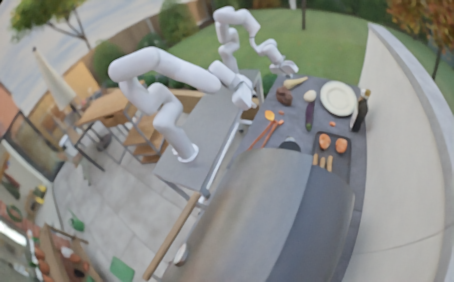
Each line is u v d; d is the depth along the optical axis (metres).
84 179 2.316
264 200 0.356
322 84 1.021
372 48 0.622
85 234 1.586
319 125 0.813
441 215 0.084
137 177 2.051
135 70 0.470
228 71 0.648
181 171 0.852
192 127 1.048
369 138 0.648
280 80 1.142
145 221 1.618
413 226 0.163
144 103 0.606
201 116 1.096
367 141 0.671
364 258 0.311
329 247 0.293
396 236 0.212
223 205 0.411
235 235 0.325
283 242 0.284
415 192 0.201
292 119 0.882
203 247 0.343
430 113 0.170
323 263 0.274
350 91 0.889
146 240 1.467
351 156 0.637
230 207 0.389
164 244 0.466
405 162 0.284
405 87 0.306
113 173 2.215
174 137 0.743
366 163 0.608
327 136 0.725
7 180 1.263
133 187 1.959
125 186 1.999
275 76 1.685
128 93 0.563
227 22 0.812
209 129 0.999
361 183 0.564
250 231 0.318
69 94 1.817
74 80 3.156
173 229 0.497
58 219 1.828
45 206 2.139
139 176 2.054
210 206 0.465
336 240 0.308
